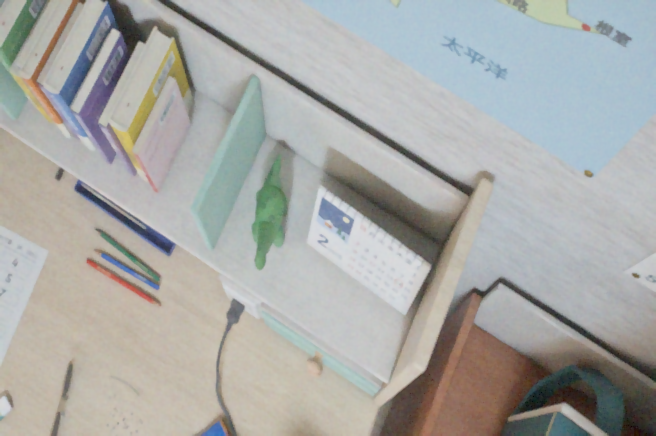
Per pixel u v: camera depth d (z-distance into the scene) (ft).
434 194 3.335
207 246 3.733
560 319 3.981
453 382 4.560
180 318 4.628
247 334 4.619
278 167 3.742
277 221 3.639
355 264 3.678
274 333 4.625
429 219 3.622
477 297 4.277
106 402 4.507
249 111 3.415
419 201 3.504
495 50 2.334
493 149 2.870
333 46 2.914
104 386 4.526
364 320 3.741
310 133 3.574
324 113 3.300
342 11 2.654
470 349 4.606
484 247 3.748
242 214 3.841
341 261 3.737
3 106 3.753
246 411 4.519
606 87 2.177
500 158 2.898
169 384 4.540
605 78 2.146
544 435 3.584
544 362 4.493
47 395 4.505
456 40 2.408
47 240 4.710
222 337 4.298
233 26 3.277
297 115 3.479
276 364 4.585
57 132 3.907
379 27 2.604
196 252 3.791
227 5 3.141
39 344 4.569
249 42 3.320
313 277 3.781
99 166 3.874
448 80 2.636
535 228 3.236
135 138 3.395
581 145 2.497
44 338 4.578
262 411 4.522
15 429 4.457
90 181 3.855
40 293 4.637
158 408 4.508
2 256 4.676
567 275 3.455
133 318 4.620
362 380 4.198
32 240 4.707
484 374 4.576
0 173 4.795
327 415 4.528
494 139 2.803
